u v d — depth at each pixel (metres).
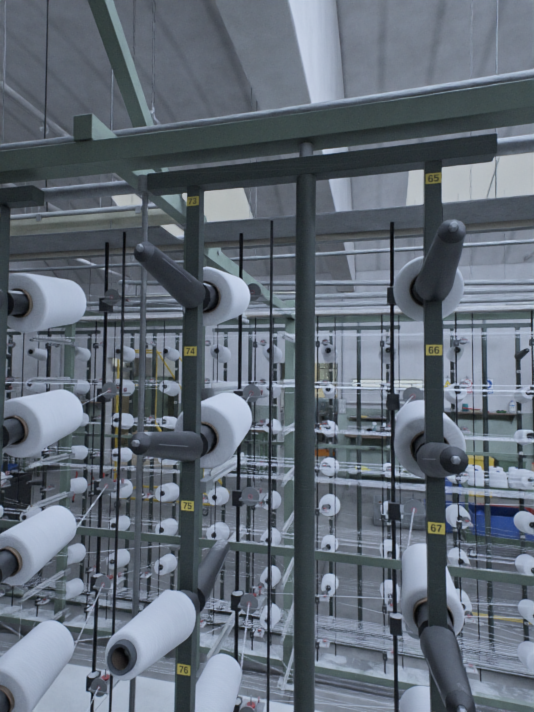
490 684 2.661
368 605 3.728
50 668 0.979
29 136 6.188
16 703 0.921
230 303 0.853
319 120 0.740
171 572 3.537
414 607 0.741
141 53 4.697
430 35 4.400
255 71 2.305
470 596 3.919
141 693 2.412
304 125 0.746
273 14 1.952
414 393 1.080
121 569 4.362
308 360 0.737
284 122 0.755
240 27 2.024
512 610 3.709
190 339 0.791
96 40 4.535
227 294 0.852
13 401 0.946
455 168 6.205
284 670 2.780
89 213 2.232
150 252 0.626
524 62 4.691
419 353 7.822
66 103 5.522
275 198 7.001
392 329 1.135
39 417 0.940
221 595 3.431
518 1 4.048
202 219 0.814
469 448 7.561
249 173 0.775
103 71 4.973
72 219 2.253
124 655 0.614
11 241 1.359
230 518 5.897
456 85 0.803
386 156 0.720
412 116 0.705
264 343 2.976
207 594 0.800
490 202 1.020
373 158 0.725
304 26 2.282
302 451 0.730
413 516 1.068
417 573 0.781
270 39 2.091
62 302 1.004
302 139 0.753
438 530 0.679
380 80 4.964
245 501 1.169
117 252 1.418
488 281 3.177
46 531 0.985
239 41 2.105
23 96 5.437
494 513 5.079
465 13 4.164
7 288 0.917
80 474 8.414
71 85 5.214
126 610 3.585
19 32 4.454
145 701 2.356
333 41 3.835
